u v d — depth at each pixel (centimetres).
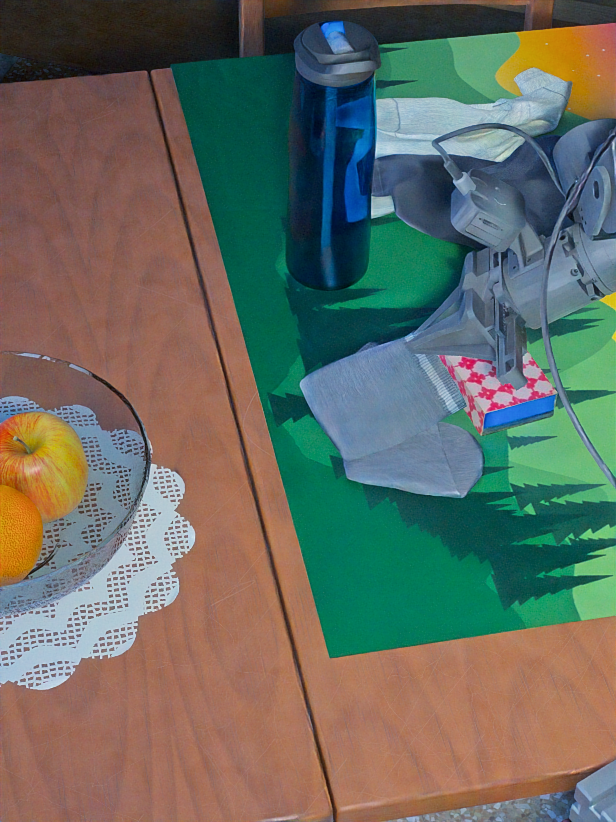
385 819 114.2
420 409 134.2
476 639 122.8
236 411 139.1
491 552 128.5
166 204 157.9
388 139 165.1
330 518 130.6
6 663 120.3
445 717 117.9
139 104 169.1
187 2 297.2
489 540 129.4
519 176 158.1
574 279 122.4
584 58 176.6
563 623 123.9
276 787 113.6
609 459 135.7
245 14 203.4
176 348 144.0
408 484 131.9
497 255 127.0
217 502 131.6
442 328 128.0
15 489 122.9
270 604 124.6
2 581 120.7
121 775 114.0
